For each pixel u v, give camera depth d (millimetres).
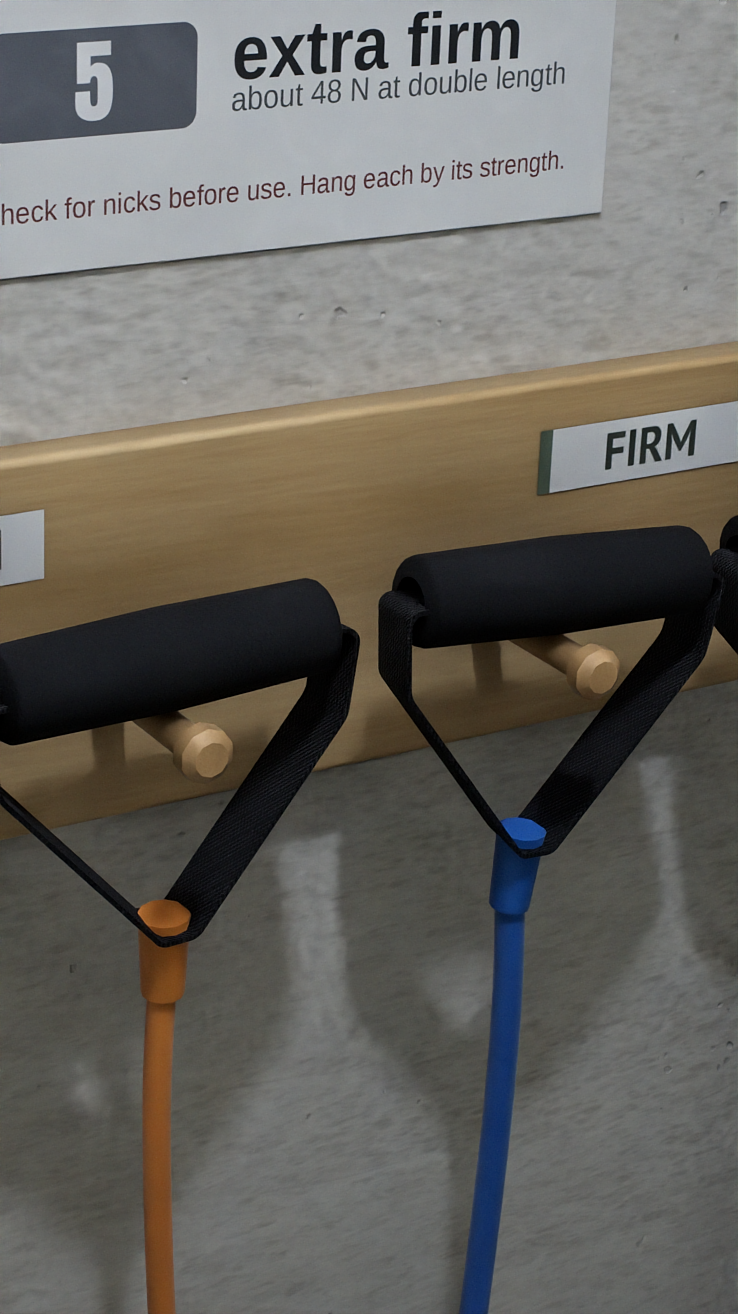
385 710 1025
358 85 947
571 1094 1166
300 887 1054
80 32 888
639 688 1032
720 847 1162
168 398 952
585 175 1009
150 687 894
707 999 1189
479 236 996
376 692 1020
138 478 937
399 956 1091
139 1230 1069
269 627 914
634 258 1035
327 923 1066
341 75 943
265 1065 1074
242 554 969
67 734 957
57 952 1006
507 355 1020
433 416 991
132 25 896
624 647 1075
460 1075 1129
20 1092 1018
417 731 1036
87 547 936
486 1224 1077
